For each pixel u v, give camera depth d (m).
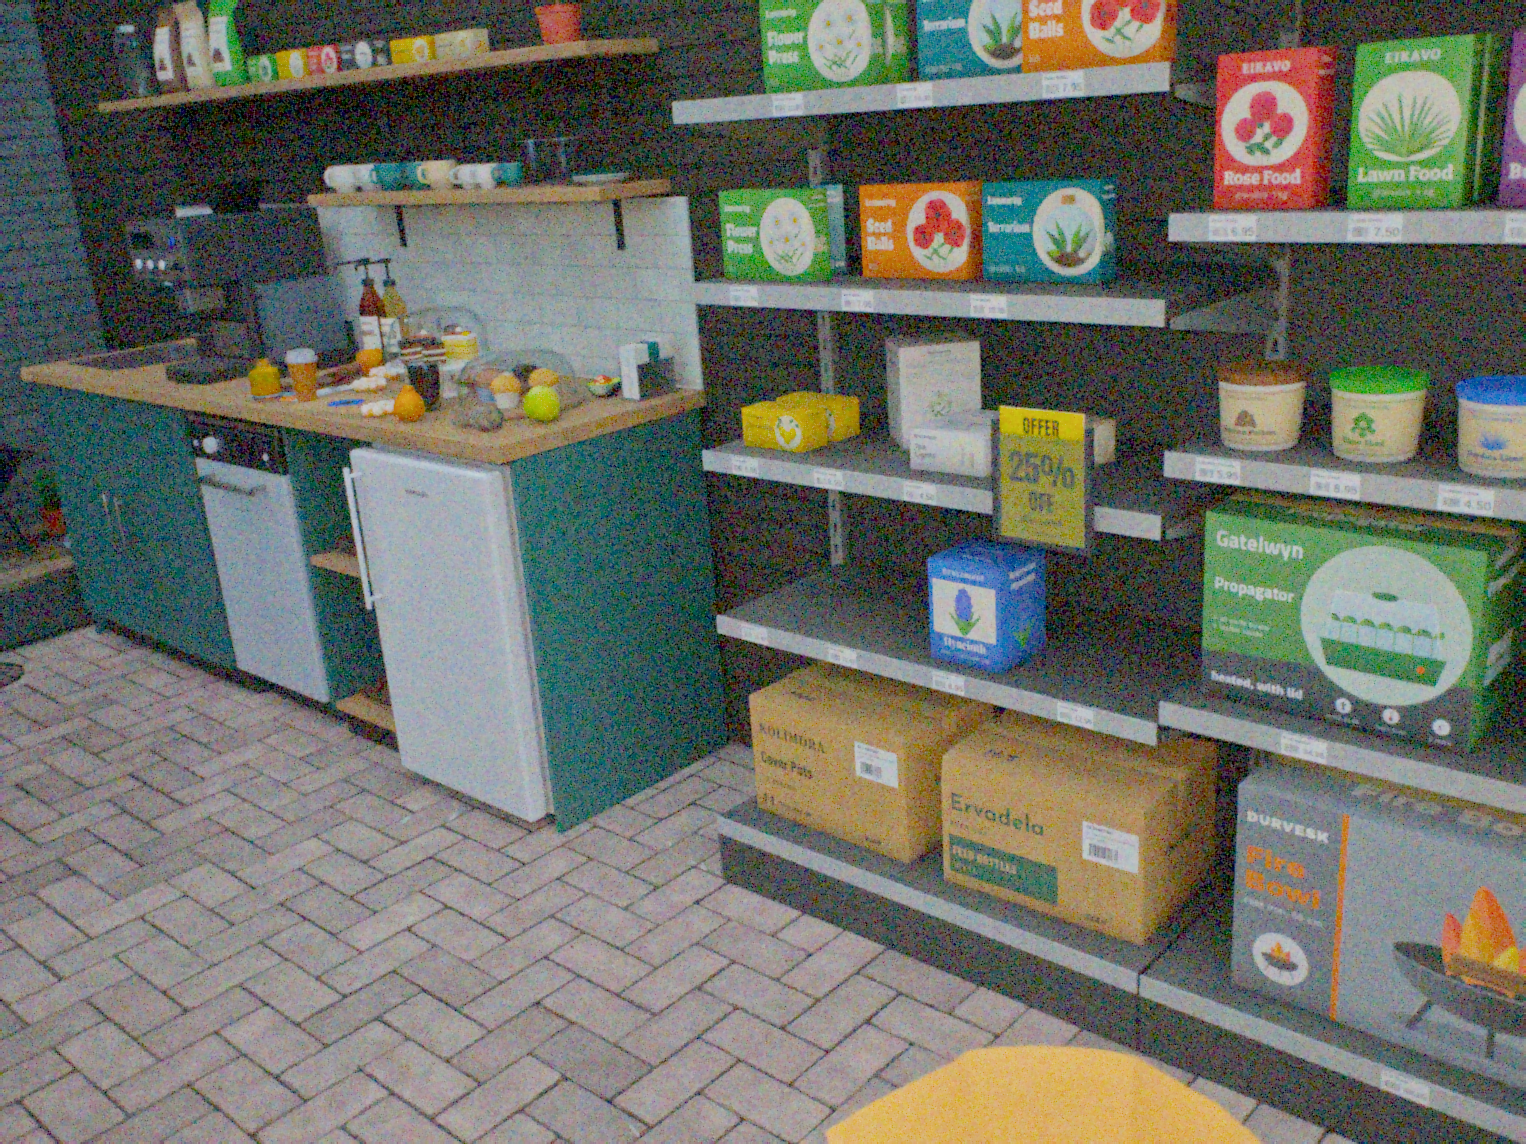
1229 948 2.370
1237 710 2.153
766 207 2.527
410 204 3.894
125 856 3.283
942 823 2.602
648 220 3.294
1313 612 2.053
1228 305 2.176
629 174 3.179
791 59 2.406
